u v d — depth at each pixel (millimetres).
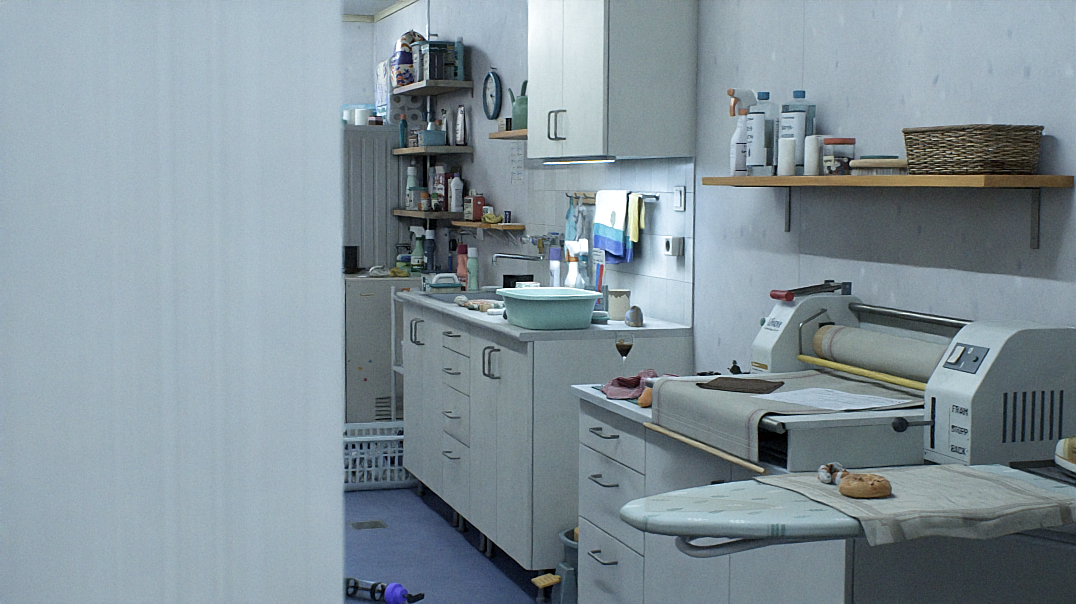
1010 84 3172
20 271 857
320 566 974
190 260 912
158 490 911
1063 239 3013
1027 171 3016
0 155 846
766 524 2205
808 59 4030
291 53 939
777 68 4205
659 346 4770
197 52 905
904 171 3396
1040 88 3075
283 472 955
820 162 3770
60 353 873
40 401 868
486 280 7164
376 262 8054
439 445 5758
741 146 4115
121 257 888
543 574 4735
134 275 893
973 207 3309
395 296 7033
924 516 2247
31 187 857
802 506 2318
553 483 4689
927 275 3491
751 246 4386
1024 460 2868
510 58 6713
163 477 912
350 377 7431
